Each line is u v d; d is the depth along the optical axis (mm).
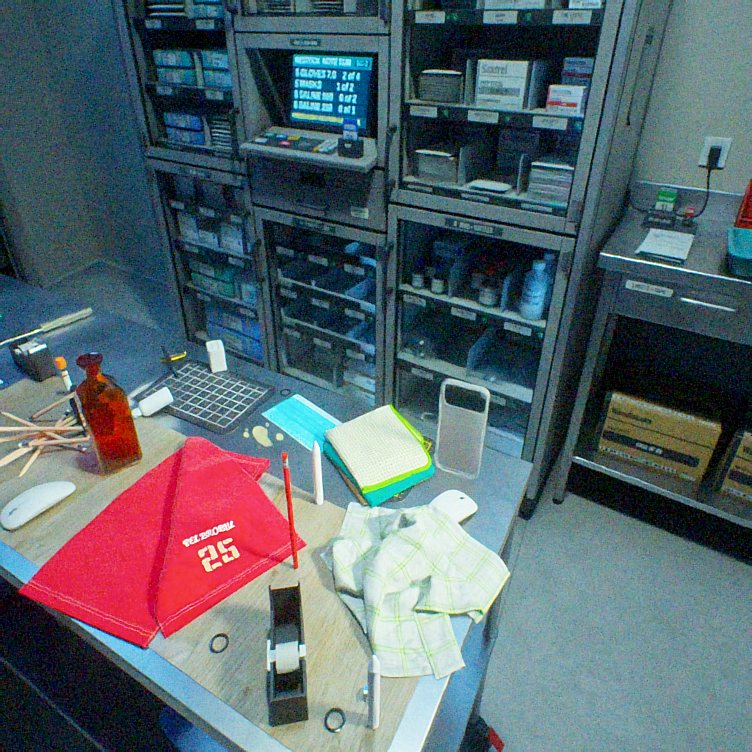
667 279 1514
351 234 1889
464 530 814
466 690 1068
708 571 1845
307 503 856
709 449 1785
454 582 717
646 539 1960
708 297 1487
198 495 847
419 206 1730
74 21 3273
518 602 1738
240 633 670
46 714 1439
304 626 679
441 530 796
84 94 3511
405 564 722
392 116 1618
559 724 1432
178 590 704
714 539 1963
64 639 1148
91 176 3853
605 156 1351
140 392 1109
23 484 884
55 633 1159
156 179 2356
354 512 839
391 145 1660
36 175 3627
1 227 3567
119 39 2115
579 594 1765
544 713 1455
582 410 1869
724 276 1440
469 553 777
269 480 899
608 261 1581
